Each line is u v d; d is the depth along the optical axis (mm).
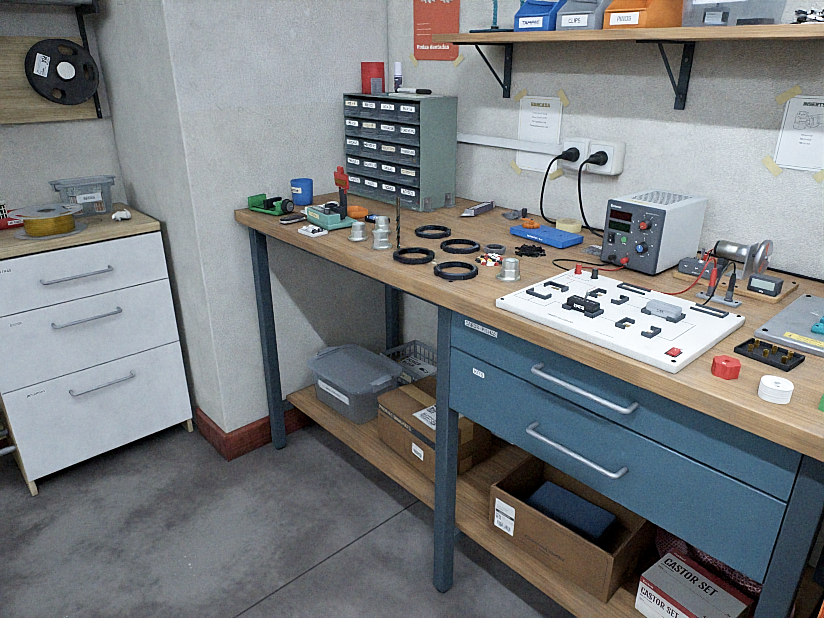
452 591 1625
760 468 871
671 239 1309
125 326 1995
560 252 1472
